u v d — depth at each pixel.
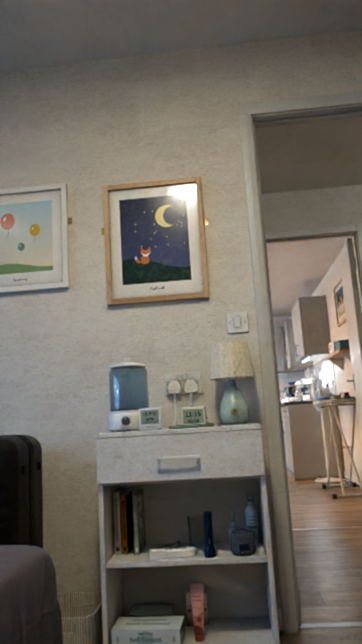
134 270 2.238
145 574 2.003
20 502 1.788
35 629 0.933
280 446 2.063
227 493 2.025
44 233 2.304
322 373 7.208
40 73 2.454
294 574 2.031
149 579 1.998
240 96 2.341
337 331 6.087
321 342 6.526
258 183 2.265
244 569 1.973
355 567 2.705
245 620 1.916
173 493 2.043
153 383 2.162
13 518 1.746
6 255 2.303
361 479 5.403
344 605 2.189
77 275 2.271
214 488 2.032
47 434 2.167
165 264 2.230
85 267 2.273
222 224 2.249
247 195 2.246
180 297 2.187
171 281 2.215
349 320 4.482
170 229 2.254
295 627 1.949
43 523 2.108
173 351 2.176
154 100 2.377
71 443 2.151
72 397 2.183
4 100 2.448
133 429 1.919
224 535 2.000
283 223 3.982
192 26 2.268
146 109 2.373
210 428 1.795
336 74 2.316
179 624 1.750
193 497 2.034
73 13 2.157
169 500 2.040
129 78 2.407
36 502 1.930
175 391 2.116
